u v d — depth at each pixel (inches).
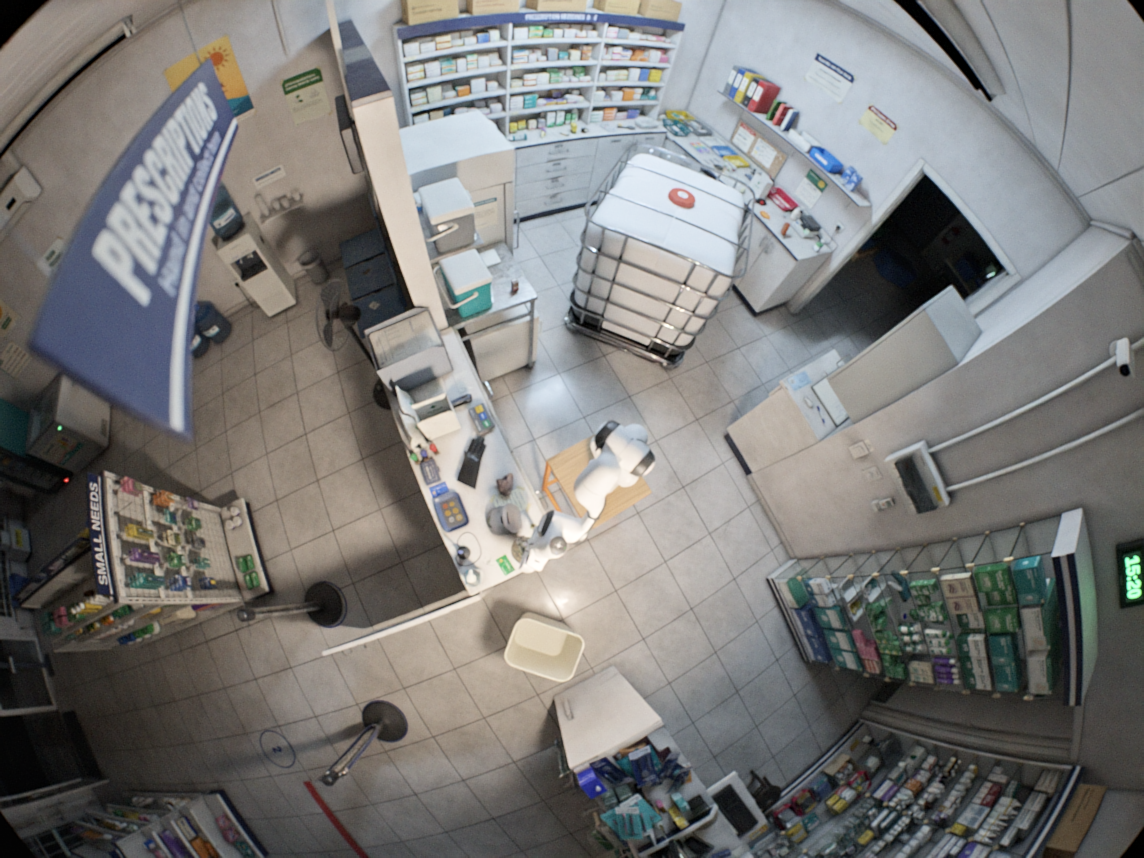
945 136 52.10
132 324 7.11
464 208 53.61
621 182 91.15
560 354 119.34
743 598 99.10
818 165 88.75
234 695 66.56
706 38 93.91
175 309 9.99
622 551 100.51
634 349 118.30
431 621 87.47
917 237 189.94
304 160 81.13
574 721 64.92
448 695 80.73
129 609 45.86
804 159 99.00
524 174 115.52
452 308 80.62
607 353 121.61
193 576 59.28
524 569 55.56
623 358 121.70
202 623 72.33
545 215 141.92
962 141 48.41
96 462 77.74
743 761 79.94
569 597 94.52
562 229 140.03
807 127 90.07
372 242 108.06
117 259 6.12
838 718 85.85
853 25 50.93
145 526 49.00
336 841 53.52
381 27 56.34
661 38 85.87
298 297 115.87
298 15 40.09
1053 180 29.64
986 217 54.11
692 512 106.67
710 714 85.62
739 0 72.66
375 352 62.51
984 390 38.69
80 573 34.18
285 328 110.87
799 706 87.44
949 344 43.89
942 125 50.82
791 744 82.31
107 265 5.60
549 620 87.00
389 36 60.13
